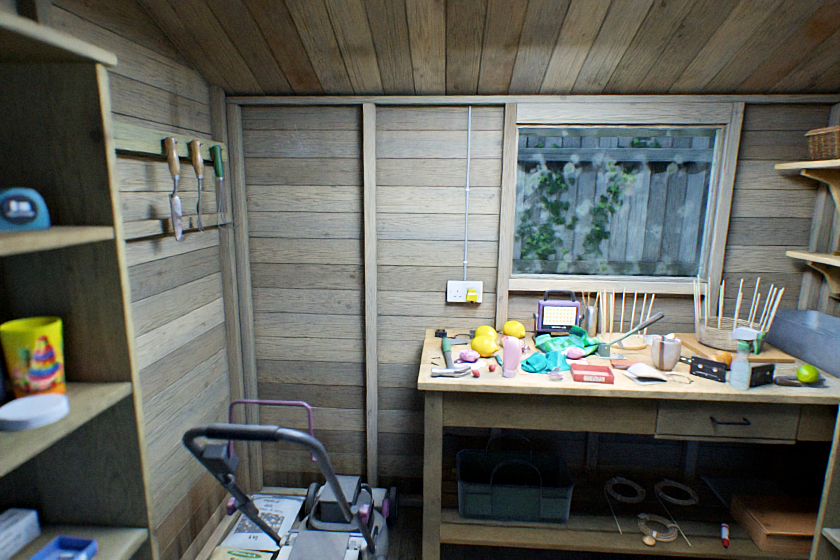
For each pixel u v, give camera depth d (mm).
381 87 1861
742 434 1480
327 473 1066
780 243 1938
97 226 820
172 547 1705
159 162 1579
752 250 1951
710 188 1923
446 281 2062
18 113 792
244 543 1921
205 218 1797
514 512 1762
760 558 1616
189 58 1723
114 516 933
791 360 1677
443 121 1936
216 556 1804
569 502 1749
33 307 858
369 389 2135
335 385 2193
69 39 695
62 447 910
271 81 1846
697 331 1853
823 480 1940
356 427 2225
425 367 1613
